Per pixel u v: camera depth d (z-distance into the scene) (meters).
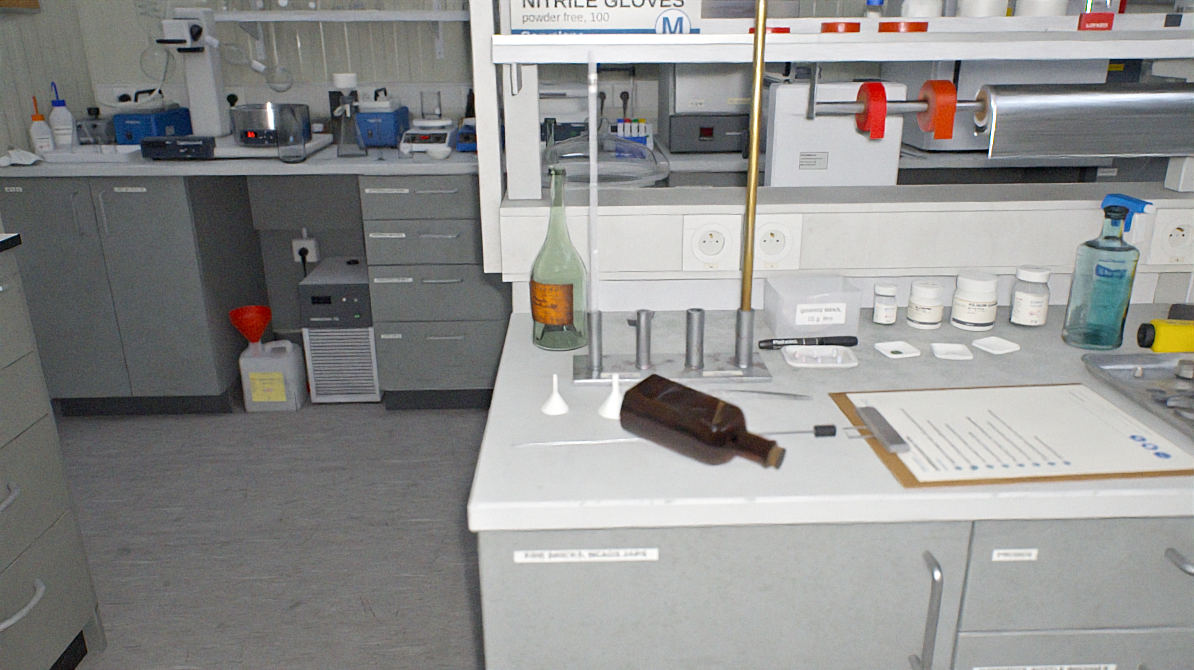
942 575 0.867
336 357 3.169
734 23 1.240
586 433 0.968
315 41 3.362
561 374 1.129
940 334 1.266
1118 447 0.922
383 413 3.156
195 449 2.899
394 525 2.456
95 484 2.684
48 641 1.765
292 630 2.036
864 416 0.976
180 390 3.053
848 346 1.216
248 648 1.979
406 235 2.897
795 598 0.909
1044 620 0.929
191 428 3.048
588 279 1.304
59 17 3.183
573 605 0.903
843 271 1.313
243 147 2.876
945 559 0.899
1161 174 1.821
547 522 0.834
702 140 2.935
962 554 0.898
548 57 1.112
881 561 0.898
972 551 0.898
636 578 0.894
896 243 1.301
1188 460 0.895
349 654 1.958
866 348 1.213
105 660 1.946
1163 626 0.944
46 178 2.796
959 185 1.414
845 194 1.346
